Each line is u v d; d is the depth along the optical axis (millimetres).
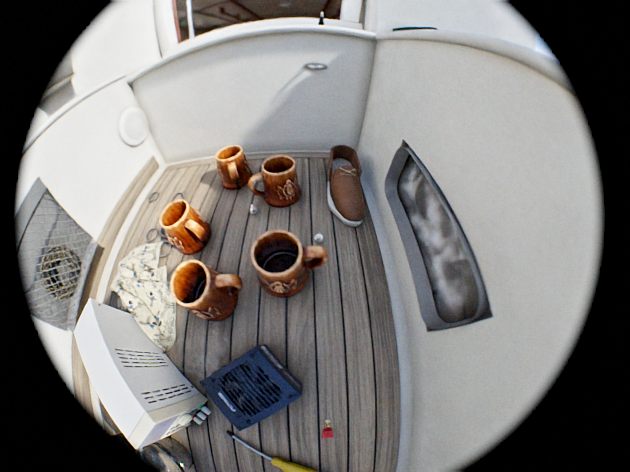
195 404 129
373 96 405
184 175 528
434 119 197
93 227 242
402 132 298
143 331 199
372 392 194
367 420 156
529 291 61
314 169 538
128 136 339
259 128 534
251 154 592
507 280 91
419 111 229
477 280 130
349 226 410
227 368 174
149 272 297
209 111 455
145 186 483
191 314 269
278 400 155
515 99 57
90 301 109
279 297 303
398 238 345
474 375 86
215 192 472
